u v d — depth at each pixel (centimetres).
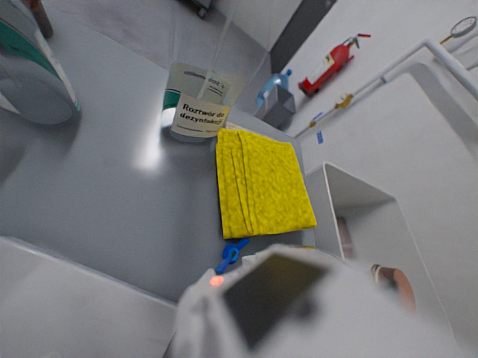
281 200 26.3
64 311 11.6
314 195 43.5
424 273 56.2
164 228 18.6
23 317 10.7
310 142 129.8
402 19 91.8
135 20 136.6
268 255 5.5
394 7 98.0
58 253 13.6
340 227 81.7
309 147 129.2
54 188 14.9
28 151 14.9
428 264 59.5
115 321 12.8
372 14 110.6
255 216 22.2
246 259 13.9
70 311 11.8
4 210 12.9
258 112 168.6
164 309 14.6
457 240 55.3
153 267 16.7
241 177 24.4
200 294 6.9
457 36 65.4
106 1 127.6
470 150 58.0
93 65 21.1
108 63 22.3
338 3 146.0
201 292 7.1
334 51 111.2
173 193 20.6
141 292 14.3
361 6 121.2
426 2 83.4
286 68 201.2
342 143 104.2
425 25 81.0
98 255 14.9
